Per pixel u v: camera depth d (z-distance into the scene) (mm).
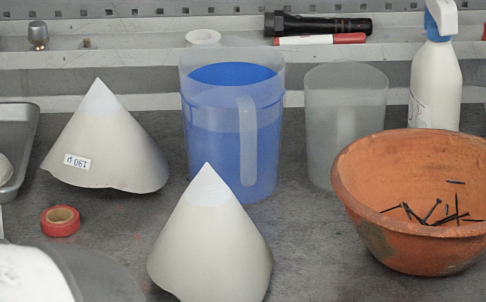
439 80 1707
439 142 1690
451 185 1689
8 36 1910
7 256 471
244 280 1536
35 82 1983
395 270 1612
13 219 1722
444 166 1691
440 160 1693
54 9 1898
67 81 1984
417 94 1748
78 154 1708
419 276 1601
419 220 1668
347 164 1633
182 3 1899
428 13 1745
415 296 1565
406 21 1923
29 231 1696
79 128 1712
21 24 1905
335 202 1751
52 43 1888
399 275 1603
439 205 1692
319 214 1726
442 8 1671
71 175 1709
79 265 479
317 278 1599
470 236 1492
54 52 1811
